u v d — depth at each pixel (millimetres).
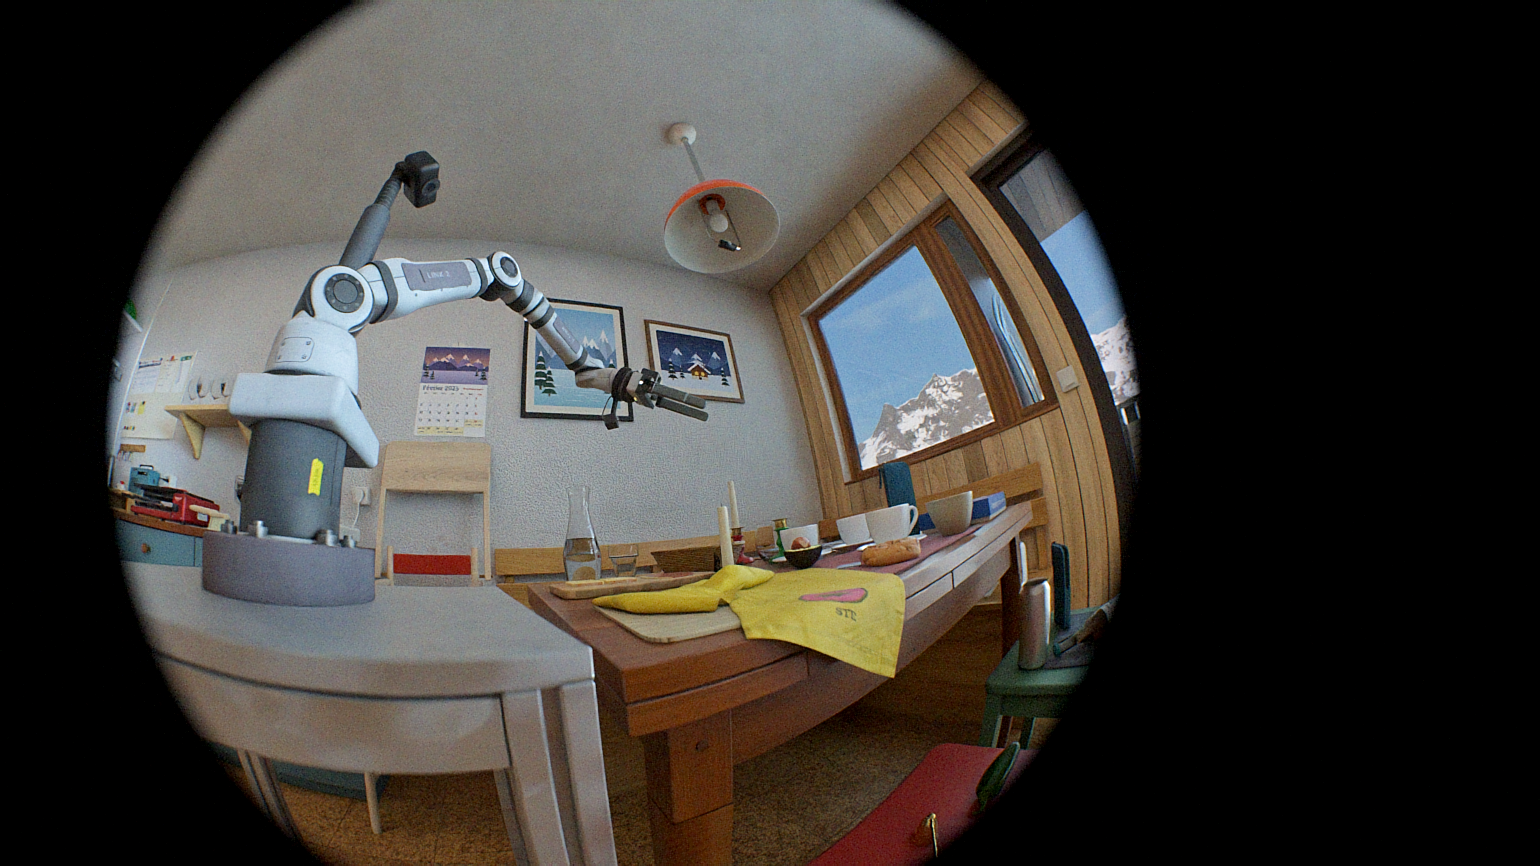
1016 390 906
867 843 162
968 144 775
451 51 719
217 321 1067
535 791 106
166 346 888
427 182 493
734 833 556
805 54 770
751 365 2046
